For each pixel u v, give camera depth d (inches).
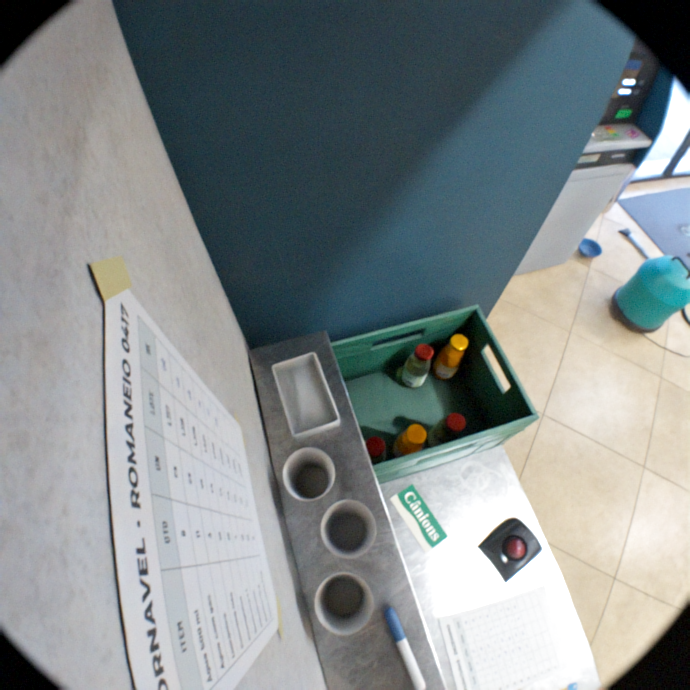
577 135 22.43
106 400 5.78
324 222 23.31
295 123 17.35
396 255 28.14
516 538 32.79
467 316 36.22
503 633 30.15
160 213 12.90
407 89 17.30
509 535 33.21
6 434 3.49
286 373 29.59
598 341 84.60
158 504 6.59
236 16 12.78
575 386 79.28
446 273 32.17
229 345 21.71
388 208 23.83
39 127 5.38
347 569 23.14
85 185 6.94
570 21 15.55
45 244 5.09
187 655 5.68
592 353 83.09
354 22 14.09
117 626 4.27
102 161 8.14
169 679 4.83
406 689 19.78
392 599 22.25
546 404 77.57
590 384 79.42
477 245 29.95
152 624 5.00
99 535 4.61
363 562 23.33
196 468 9.44
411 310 35.90
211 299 19.58
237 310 28.28
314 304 30.47
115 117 9.75
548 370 81.26
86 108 7.63
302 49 14.54
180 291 13.12
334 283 28.87
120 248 8.22
